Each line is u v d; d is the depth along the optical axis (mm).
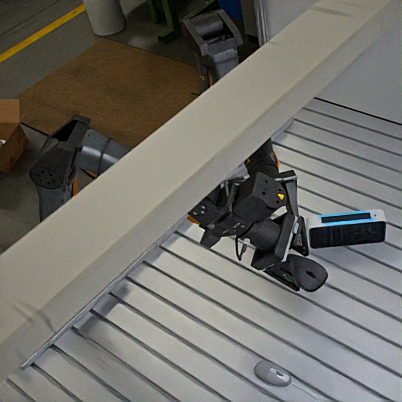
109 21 3831
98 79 3560
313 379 1158
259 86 288
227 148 262
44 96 3525
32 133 3299
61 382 1238
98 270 229
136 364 1240
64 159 1013
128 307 1357
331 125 1660
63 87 3559
